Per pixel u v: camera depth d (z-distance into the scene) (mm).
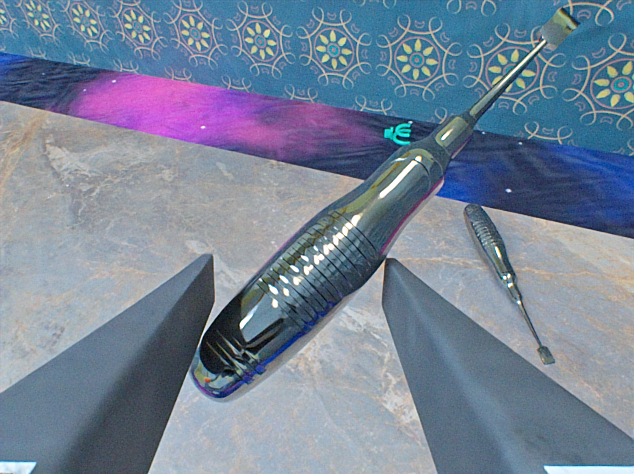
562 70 574
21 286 533
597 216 537
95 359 86
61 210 623
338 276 142
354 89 716
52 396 74
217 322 141
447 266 502
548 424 71
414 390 116
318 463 372
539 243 514
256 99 791
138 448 87
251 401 413
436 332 103
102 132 755
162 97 823
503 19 563
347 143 679
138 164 683
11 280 541
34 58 992
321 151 671
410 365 121
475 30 585
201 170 660
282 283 140
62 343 473
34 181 675
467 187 591
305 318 139
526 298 465
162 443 394
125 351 89
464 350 94
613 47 534
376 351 438
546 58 572
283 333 137
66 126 778
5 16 945
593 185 574
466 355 92
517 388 80
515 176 598
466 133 164
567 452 65
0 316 504
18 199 648
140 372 88
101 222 599
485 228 496
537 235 523
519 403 76
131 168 678
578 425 71
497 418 72
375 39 648
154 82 867
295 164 654
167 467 380
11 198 651
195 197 619
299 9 666
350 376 422
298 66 731
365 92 712
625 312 445
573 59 560
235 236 561
